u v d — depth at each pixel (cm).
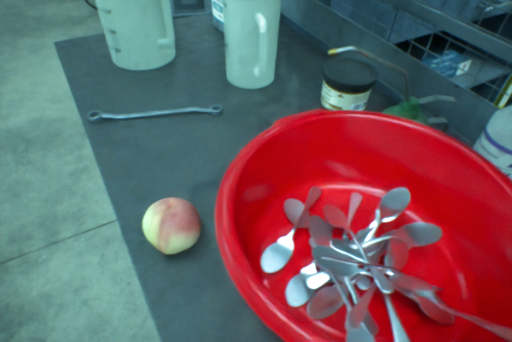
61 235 161.6
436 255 54.7
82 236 161.6
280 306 34.3
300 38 105.2
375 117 56.1
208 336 45.7
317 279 49.4
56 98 235.0
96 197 177.6
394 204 55.5
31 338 130.6
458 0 122.3
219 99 82.3
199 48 99.1
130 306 139.9
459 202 53.3
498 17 174.5
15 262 151.7
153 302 48.6
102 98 81.3
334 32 99.3
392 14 110.8
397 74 85.0
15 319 135.2
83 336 131.6
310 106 81.4
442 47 191.6
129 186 63.0
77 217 168.8
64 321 135.2
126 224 57.4
